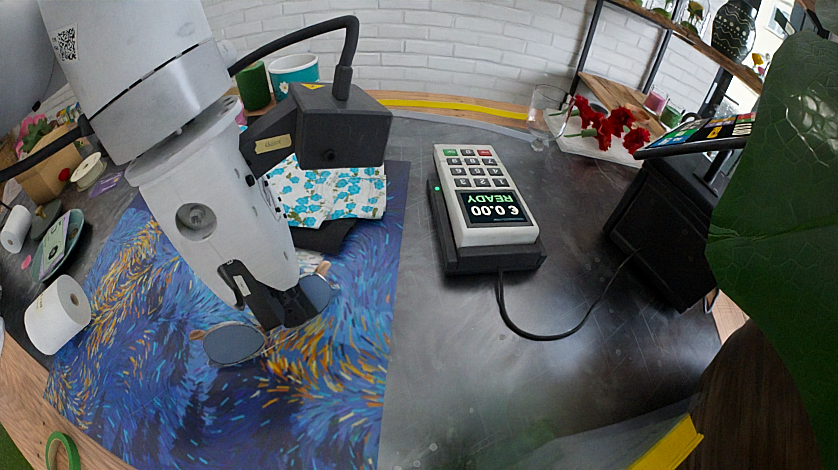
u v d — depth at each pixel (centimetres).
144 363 22.5
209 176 11.2
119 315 24.9
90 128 9.2
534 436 21.7
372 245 32.0
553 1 84.1
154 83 8.1
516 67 110.9
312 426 21.6
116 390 20.2
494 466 20.4
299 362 24.6
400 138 43.8
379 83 123.3
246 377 23.3
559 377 24.7
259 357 24.5
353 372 24.4
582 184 40.4
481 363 25.4
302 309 23.3
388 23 100.6
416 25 100.8
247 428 20.8
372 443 21.2
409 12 96.2
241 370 23.6
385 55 112.1
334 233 30.9
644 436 9.8
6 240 24.4
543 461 16.6
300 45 107.6
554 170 41.7
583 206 37.6
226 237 13.1
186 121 10.0
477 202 30.0
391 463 20.5
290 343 25.5
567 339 26.8
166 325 25.1
